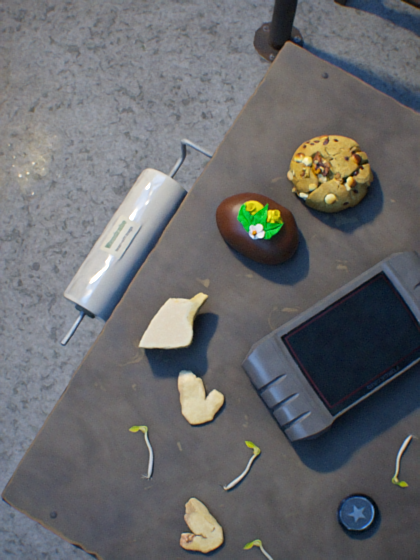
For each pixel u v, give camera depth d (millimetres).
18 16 1876
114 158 1807
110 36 1864
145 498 915
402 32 1869
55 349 1729
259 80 1843
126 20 1872
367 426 930
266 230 925
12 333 1735
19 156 1809
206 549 899
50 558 1646
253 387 939
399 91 1840
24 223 1780
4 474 1679
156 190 1049
